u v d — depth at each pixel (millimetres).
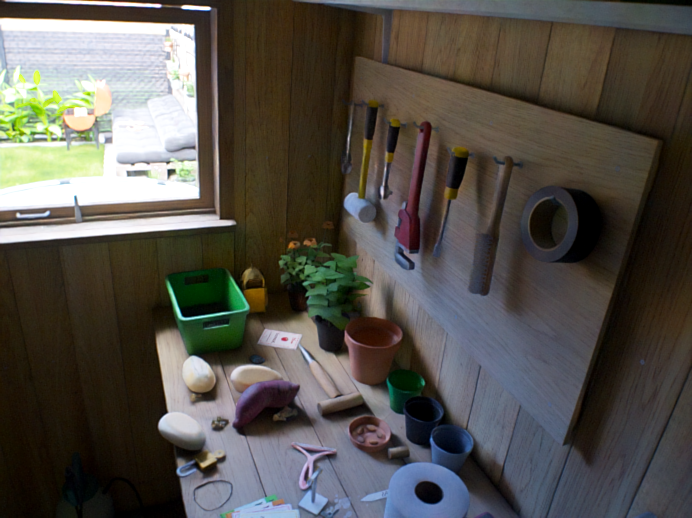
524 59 940
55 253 1517
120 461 1895
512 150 951
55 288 1557
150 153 5122
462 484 839
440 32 1171
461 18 1098
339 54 1595
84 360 1685
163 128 5513
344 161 1567
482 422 1166
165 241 1628
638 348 779
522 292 963
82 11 1358
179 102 6918
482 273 1008
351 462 1167
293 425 1258
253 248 1751
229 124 1555
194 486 1074
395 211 1384
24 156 5965
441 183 1174
